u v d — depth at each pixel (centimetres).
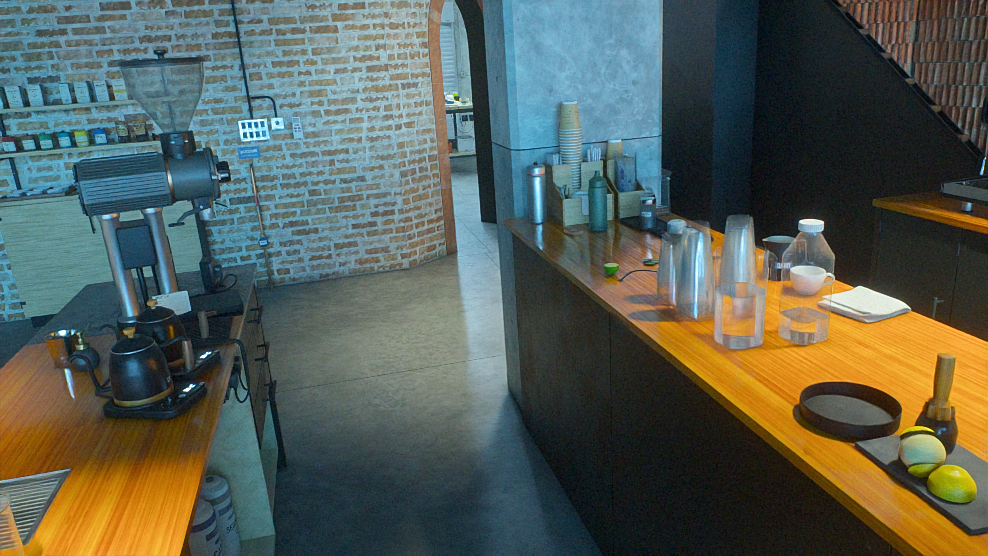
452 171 1027.5
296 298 513.0
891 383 137.3
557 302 244.4
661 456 176.6
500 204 318.7
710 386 141.4
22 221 461.4
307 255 544.9
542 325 267.0
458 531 250.8
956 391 132.7
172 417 154.4
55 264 473.7
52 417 159.2
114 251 204.7
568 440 254.2
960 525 96.9
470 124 1370.1
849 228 438.5
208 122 500.2
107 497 127.4
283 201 528.9
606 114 291.3
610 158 287.3
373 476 287.3
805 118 464.2
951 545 93.7
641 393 183.6
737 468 141.3
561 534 245.7
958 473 101.2
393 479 284.3
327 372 386.8
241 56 491.7
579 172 283.9
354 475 288.9
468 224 701.6
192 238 491.2
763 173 516.8
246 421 223.8
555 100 284.1
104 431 151.3
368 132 530.0
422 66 545.4
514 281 312.8
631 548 206.4
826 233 459.6
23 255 467.2
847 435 119.4
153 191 200.4
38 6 455.2
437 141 569.5
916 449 105.9
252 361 238.1
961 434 118.8
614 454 209.6
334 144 526.7
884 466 110.7
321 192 534.1
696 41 518.4
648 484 187.3
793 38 465.0
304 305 497.0
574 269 220.5
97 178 193.8
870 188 417.1
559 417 261.5
